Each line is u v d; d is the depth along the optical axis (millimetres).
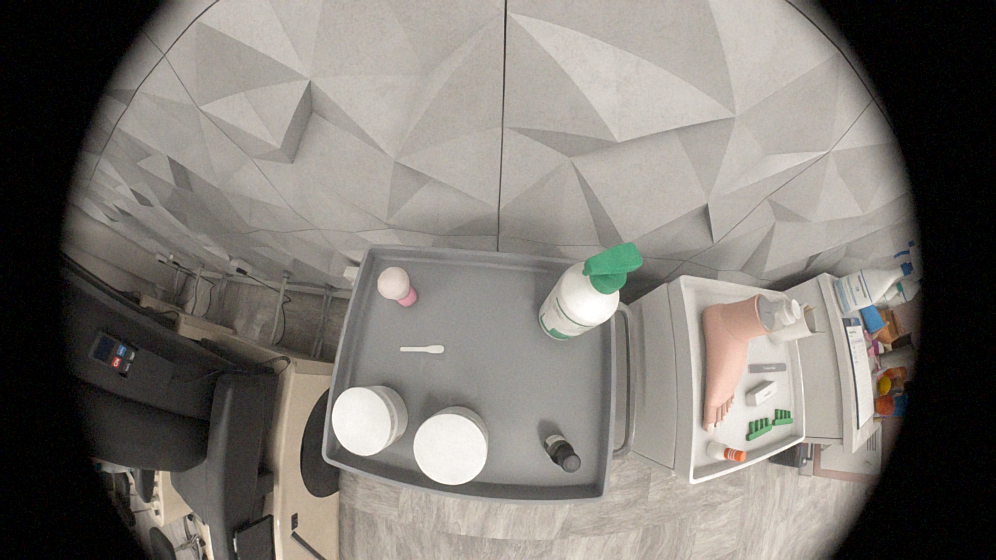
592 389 311
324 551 573
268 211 475
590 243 524
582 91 200
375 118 250
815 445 583
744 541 535
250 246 680
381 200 410
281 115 219
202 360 347
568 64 178
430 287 372
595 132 245
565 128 256
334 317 1140
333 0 108
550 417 299
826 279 289
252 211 456
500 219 473
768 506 592
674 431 289
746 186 238
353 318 337
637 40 142
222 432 310
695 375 308
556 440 257
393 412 262
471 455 230
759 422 253
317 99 215
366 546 697
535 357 331
